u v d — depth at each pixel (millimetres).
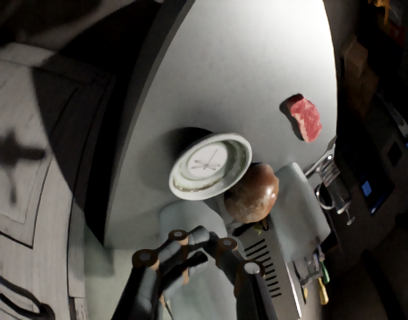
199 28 76
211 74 101
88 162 402
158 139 130
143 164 147
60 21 382
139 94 107
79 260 240
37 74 349
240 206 201
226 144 146
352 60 789
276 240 426
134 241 334
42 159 281
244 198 194
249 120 145
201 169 166
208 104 119
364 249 1261
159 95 102
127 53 721
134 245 364
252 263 67
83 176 366
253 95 123
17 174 183
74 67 545
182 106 114
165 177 173
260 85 117
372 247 1075
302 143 219
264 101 131
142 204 205
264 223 383
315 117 158
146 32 675
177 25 72
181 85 101
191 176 169
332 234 2011
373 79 651
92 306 221
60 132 373
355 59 748
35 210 206
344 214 1972
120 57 720
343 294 1036
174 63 88
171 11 161
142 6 561
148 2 556
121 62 744
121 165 140
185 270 83
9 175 155
